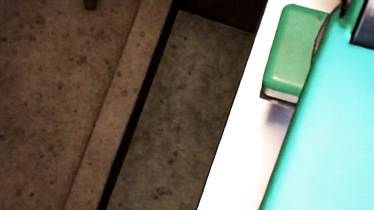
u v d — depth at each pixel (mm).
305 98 380
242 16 1623
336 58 388
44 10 1657
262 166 757
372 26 393
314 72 385
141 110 1635
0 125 1606
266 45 782
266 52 780
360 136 374
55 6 1659
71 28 1650
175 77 1661
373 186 368
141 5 1578
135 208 1604
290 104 548
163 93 1654
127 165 1622
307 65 515
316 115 376
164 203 1606
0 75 1628
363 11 393
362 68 387
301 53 516
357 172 369
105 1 1663
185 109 1647
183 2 1654
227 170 756
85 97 1619
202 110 1647
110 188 1570
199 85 1658
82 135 1603
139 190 1611
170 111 1646
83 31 1649
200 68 1665
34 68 1631
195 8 1661
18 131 1604
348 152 372
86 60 1636
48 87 1623
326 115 377
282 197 365
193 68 1665
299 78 514
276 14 789
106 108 1532
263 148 761
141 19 1570
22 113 1612
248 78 775
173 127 1639
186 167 1622
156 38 1564
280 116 767
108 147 1517
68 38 1645
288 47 517
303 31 518
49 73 1629
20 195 1577
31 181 1583
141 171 1619
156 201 1607
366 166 370
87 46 1642
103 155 1513
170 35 1680
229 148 760
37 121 1608
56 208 1572
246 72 776
